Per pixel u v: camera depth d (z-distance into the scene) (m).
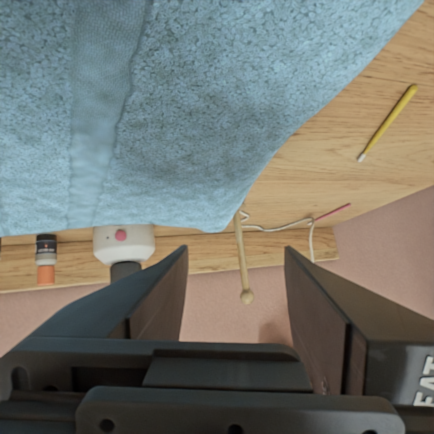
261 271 0.516
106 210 0.221
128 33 0.084
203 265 0.471
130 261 0.358
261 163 0.189
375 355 0.062
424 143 0.259
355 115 0.201
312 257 0.407
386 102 0.191
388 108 0.198
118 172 0.164
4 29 0.078
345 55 0.098
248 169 0.189
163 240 0.462
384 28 0.091
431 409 0.054
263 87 0.112
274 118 0.133
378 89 0.177
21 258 0.397
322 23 0.085
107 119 0.119
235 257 0.491
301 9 0.081
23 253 0.400
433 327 0.067
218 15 0.082
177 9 0.079
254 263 0.499
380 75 0.165
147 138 0.136
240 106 0.122
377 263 0.598
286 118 0.134
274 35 0.089
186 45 0.090
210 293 0.478
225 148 0.155
